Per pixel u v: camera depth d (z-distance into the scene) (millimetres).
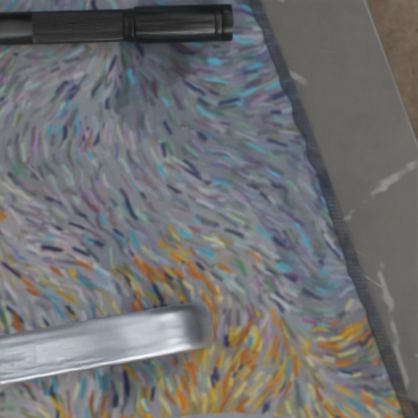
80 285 454
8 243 455
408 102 1392
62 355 412
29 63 463
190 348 423
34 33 449
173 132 463
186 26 452
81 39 453
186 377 452
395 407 454
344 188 464
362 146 466
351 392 454
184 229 458
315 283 458
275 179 462
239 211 460
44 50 464
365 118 468
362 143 466
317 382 454
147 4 468
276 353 454
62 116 461
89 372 450
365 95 469
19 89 462
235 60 467
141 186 459
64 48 465
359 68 470
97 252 456
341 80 469
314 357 455
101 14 451
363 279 459
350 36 471
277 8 471
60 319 452
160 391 451
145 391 450
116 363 414
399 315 459
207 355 453
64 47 465
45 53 464
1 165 458
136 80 464
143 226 458
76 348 413
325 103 468
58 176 459
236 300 456
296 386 453
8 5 466
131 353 414
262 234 459
